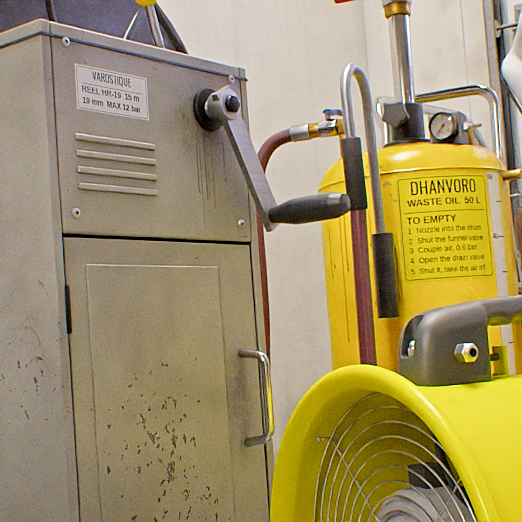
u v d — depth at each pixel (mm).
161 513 1107
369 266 1639
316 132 1956
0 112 1082
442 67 3055
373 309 1790
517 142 2913
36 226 1046
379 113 2395
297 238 2844
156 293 1133
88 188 1070
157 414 1116
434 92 2159
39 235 1044
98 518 1042
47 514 1033
